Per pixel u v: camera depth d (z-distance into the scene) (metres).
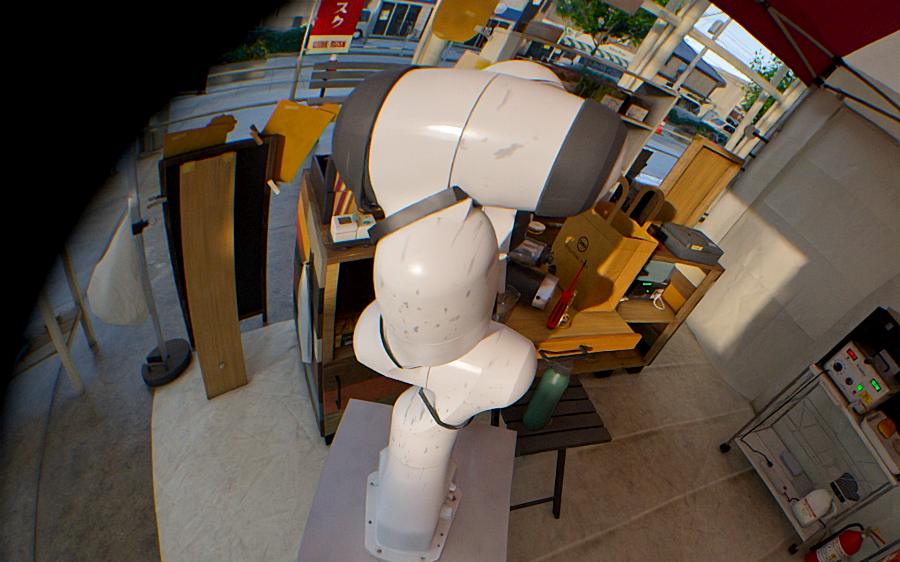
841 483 2.025
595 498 1.780
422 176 0.184
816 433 2.331
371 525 0.673
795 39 0.967
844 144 1.501
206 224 0.572
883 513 2.276
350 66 1.516
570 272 1.006
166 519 0.848
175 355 0.936
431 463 0.622
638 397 2.187
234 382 1.099
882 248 1.722
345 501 0.670
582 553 1.643
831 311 2.118
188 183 0.413
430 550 0.714
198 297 0.734
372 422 0.752
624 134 0.199
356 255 0.737
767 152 1.771
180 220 0.515
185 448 0.946
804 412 2.203
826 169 1.666
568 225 0.939
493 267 0.270
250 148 0.498
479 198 0.217
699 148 1.168
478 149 0.174
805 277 2.117
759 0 0.704
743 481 2.323
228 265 0.750
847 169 1.585
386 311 0.269
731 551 2.045
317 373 0.978
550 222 1.183
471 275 0.250
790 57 1.095
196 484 0.948
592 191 0.222
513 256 0.831
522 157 0.186
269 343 1.259
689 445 2.219
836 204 1.755
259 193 0.683
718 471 2.240
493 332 0.470
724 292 2.524
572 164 0.197
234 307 0.886
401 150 0.161
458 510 0.781
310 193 0.732
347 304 1.080
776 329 2.397
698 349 2.734
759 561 2.113
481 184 0.201
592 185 0.216
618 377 2.185
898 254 1.681
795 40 0.974
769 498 2.381
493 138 0.170
